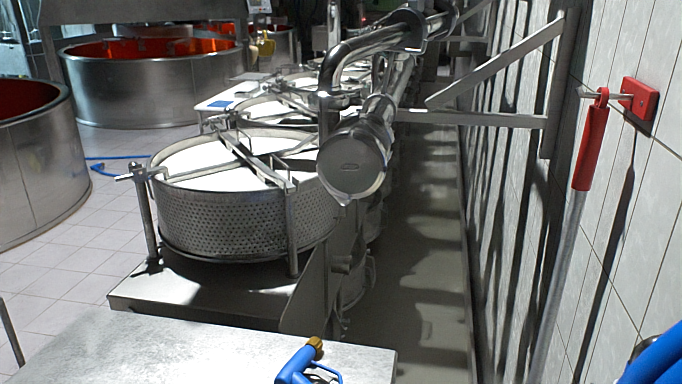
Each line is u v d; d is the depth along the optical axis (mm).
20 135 3489
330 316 2021
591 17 1004
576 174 786
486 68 1174
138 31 6995
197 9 7123
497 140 2319
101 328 1226
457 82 1201
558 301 884
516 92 1879
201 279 1428
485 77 1183
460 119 1237
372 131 809
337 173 742
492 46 2912
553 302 886
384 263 3308
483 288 2372
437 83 9095
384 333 2652
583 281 914
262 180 1484
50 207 3820
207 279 1428
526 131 1608
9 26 10398
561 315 1037
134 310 1358
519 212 1610
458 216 3969
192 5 7067
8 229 3512
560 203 1119
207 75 6538
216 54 6552
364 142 712
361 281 2507
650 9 719
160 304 1328
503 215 1942
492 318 2001
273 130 1904
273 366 1107
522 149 1652
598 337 815
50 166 3792
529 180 1491
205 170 1531
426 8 1050
